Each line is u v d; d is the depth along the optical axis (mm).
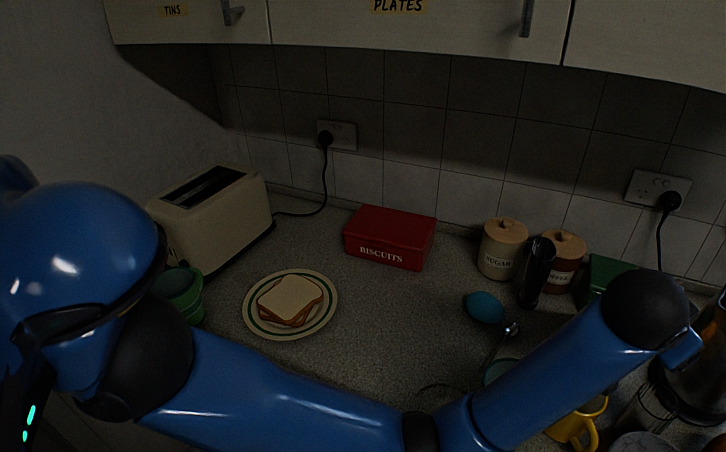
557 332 368
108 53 765
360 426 381
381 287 833
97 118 782
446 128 844
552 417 356
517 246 782
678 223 727
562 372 342
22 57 605
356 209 1081
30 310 193
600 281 709
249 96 1033
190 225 760
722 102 580
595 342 326
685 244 741
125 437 1026
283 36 560
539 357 368
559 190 808
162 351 287
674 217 725
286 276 814
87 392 247
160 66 896
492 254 810
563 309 764
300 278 808
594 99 683
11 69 593
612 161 727
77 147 755
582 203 800
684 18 342
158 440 1159
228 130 1148
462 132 834
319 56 880
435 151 886
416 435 434
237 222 870
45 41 637
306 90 946
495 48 448
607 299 333
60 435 823
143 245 245
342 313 774
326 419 363
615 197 761
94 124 779
